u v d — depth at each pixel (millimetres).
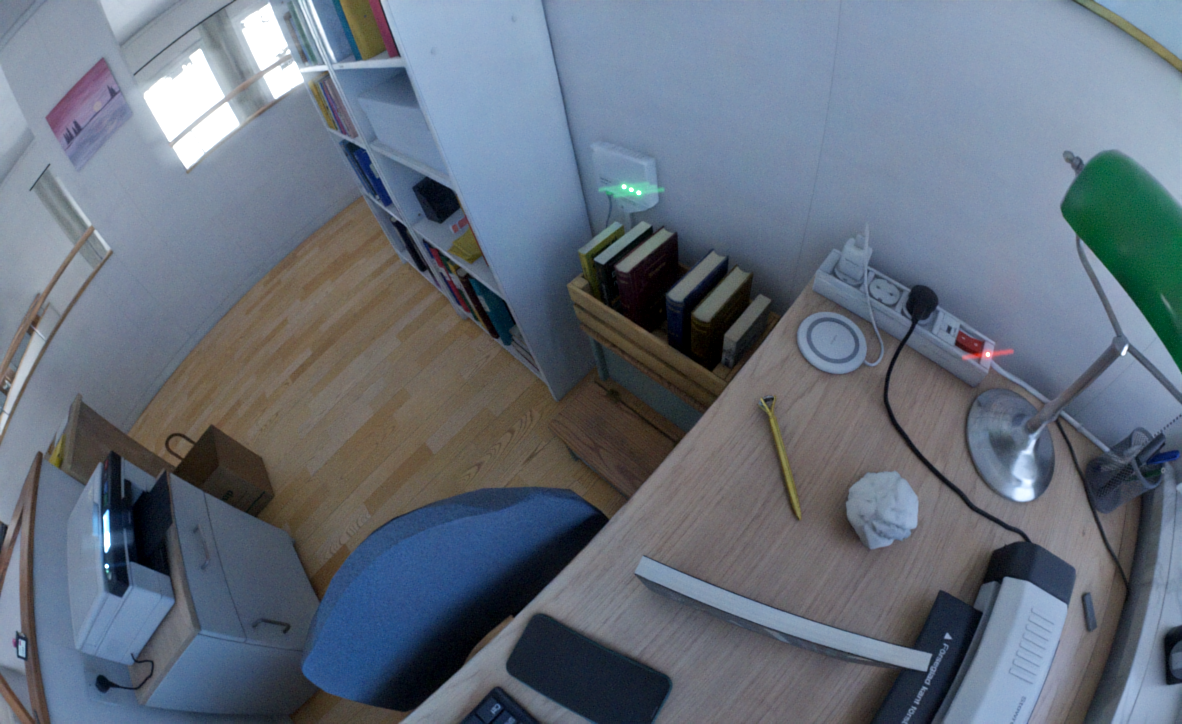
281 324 1818
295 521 1192
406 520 361
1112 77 158
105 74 679
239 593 668
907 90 357
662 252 764
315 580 1065
